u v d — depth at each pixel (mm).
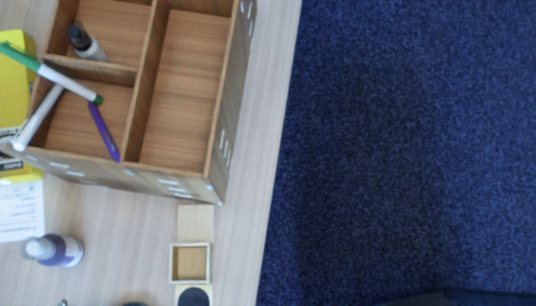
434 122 1658
